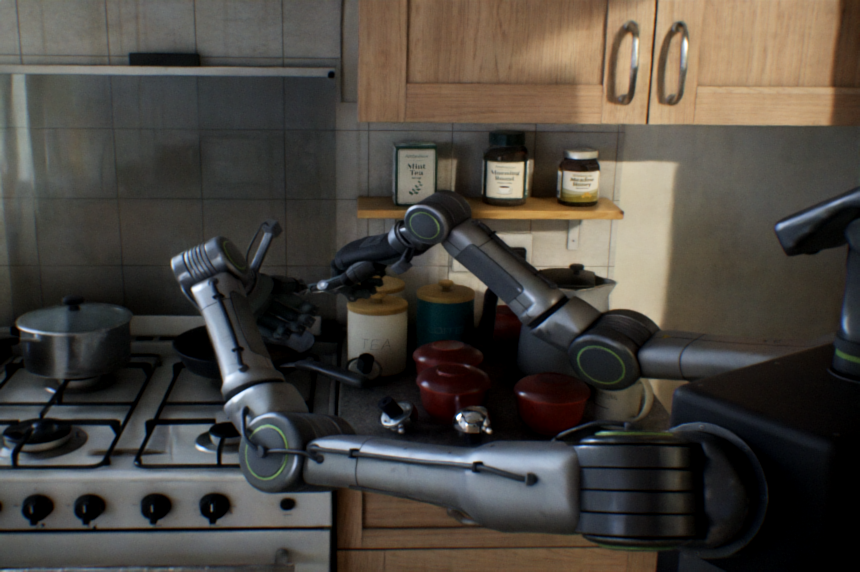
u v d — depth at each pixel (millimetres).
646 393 1620
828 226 1041
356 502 1612
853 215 1046
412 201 1965
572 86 1703
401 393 1812
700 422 1016
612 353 1480
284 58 1978
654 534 918
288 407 1284
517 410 1672
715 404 1003
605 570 1666
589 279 1789
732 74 1716
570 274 1807
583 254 2114
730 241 2129
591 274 1823
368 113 1701
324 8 1954
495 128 2033
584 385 1652
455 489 1054
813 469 925
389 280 2037
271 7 1950
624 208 2099
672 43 1689
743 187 2097
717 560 1027
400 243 1613
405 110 1703
